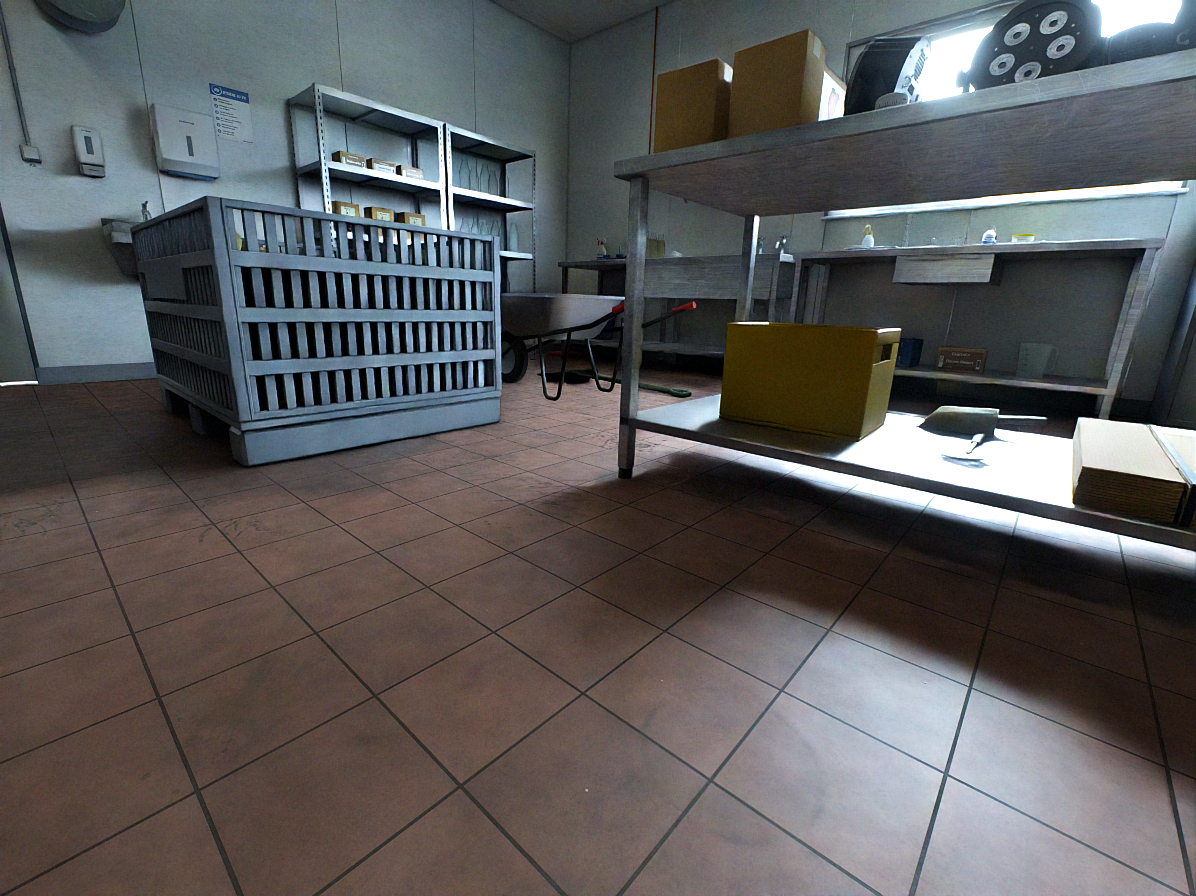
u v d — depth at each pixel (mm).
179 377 2054
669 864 504
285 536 1168
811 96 1179
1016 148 1061
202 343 1723
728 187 1491
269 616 875
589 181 5247
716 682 753
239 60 3260
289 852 504
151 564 1029
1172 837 543
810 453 1230
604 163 5088
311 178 3685
